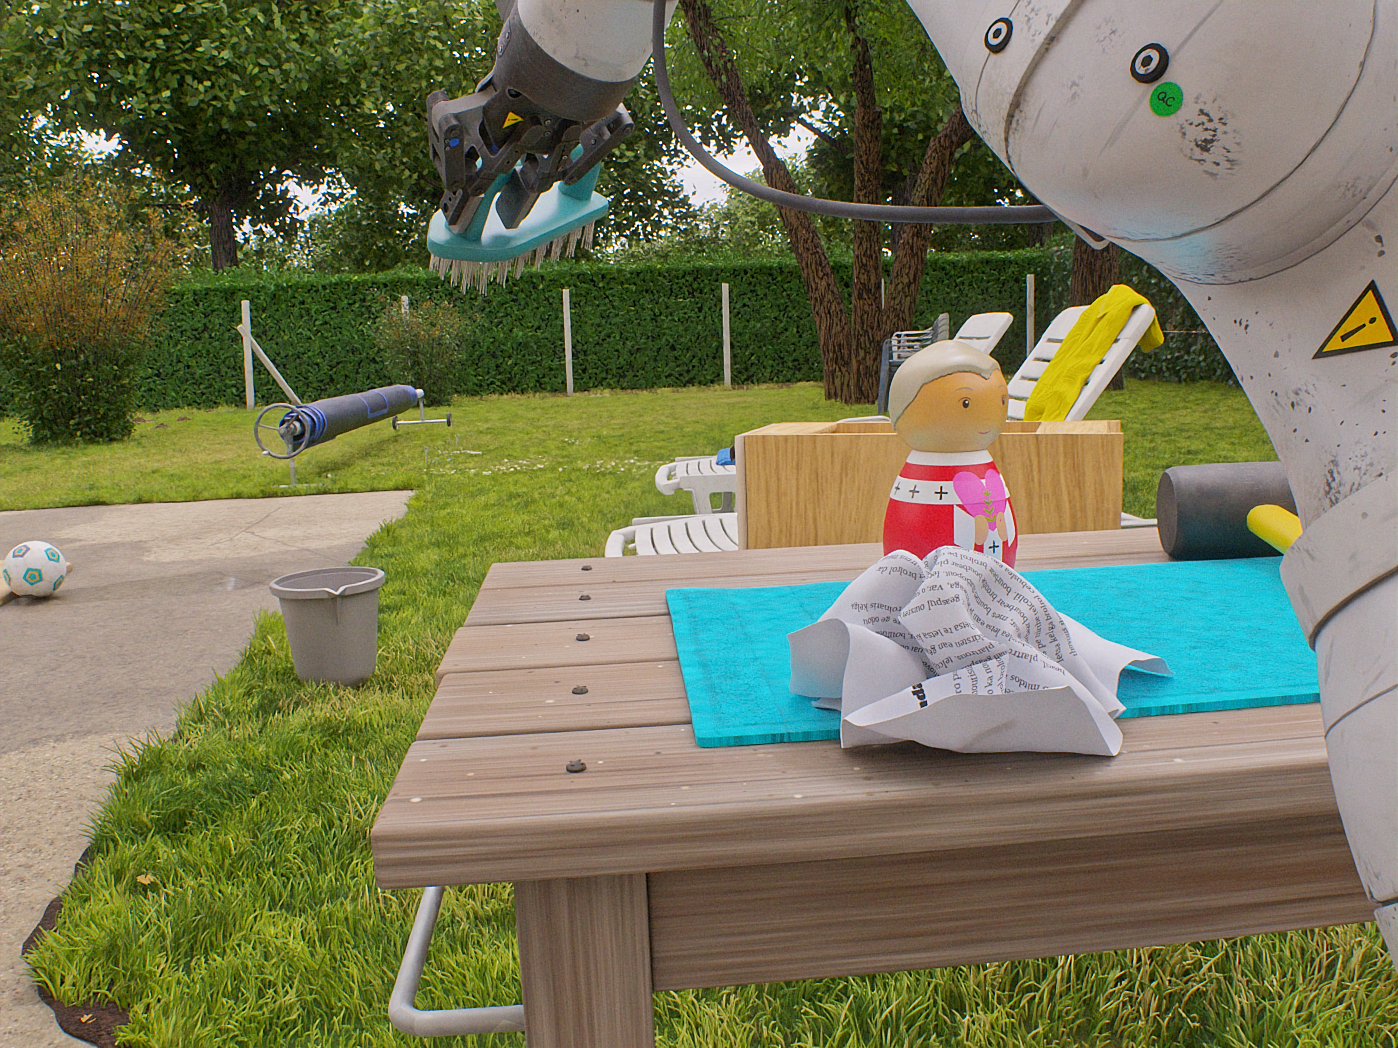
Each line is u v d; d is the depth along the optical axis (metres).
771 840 0.349
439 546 4.599
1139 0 0.235
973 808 0.352
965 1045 1.333
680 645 0.515
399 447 9.515
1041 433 1.598
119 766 2.216
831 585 0.618
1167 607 0.541
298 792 2.201
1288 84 0.225
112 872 1.788
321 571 2.989
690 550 3.060
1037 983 1.468
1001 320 4.628
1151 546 0.713
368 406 8.724
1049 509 1.605
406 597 3.829
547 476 7.148
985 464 0.539
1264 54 0.221
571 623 0.578
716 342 18.785
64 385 11.005
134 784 2.142
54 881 1.848
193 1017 1.418
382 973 1.563
